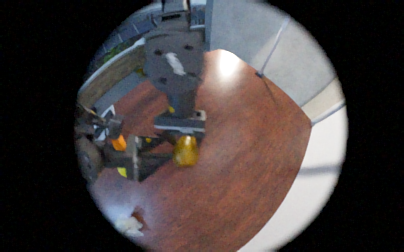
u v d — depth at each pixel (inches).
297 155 14.92
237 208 11.16
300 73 27.23
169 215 10.04
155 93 18.14
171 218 9.87
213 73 21.76
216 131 15.73
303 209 6.84
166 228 9.03
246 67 24.51
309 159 12.96
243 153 14.58
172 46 2.56
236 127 16.30
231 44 42.61
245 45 37.74
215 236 9.13
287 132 16.81
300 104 35.63
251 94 19.88
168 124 6.43
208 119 16.50
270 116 17.95
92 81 41.31
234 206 11.28
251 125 16.70
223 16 31.00
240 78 21.87
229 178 12.95
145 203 10.23
